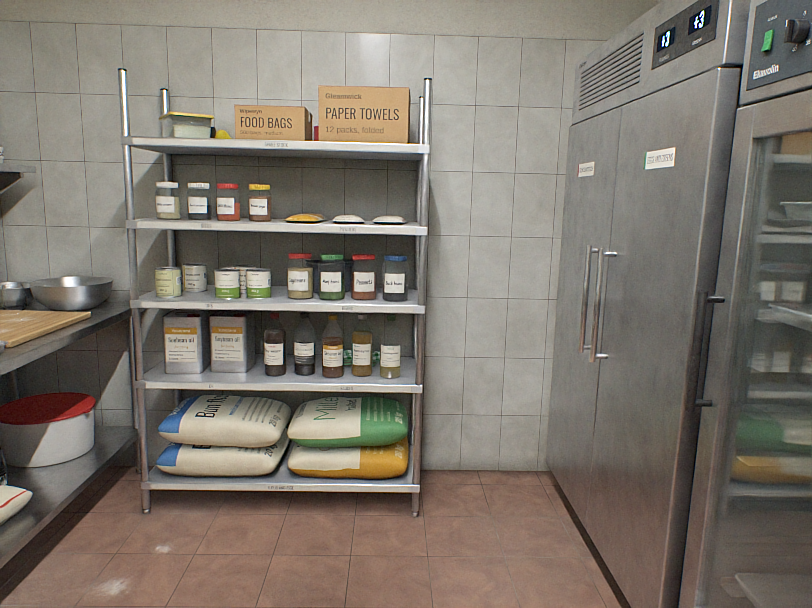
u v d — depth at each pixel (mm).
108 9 2656
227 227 2370
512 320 2943
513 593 2120
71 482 2363
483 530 2520
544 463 3081
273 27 2686
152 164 2772
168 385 2478
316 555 2315
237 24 2680
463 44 2712
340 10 2680
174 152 2652
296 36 2689
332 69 2717
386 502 2732
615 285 2038
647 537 1751
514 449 3063
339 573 2208
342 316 2920
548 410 3030
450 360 2972
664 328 1669
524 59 2730
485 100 2757
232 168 2784
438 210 2840
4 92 2701
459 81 2740
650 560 1728
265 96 2731
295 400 2989
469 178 2818
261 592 2092
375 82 2732
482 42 2712
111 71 2696
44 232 2815
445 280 2900
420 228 2390
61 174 2770
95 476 2463
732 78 1424
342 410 2680
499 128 2781
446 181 2818
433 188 2822
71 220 2808
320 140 2386
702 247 1494
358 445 2589
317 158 2785
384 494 2805
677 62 1646
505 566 2276
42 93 2706
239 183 2796
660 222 1707
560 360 2670
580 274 2415
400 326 2935
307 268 2502
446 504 2727
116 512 2589
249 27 2683
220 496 2748
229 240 2842
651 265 1761
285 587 2122
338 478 2629
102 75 2698
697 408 1569
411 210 2837
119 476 2916
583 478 2328
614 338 2037
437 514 2639
